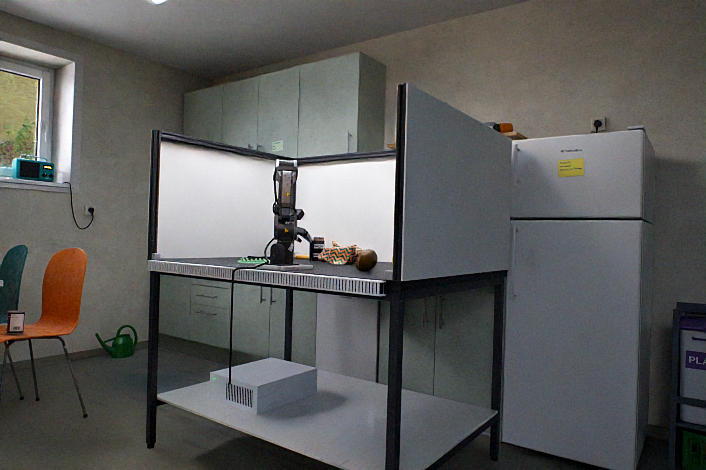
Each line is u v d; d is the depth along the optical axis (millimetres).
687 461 2113
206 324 3661
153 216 2208
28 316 3381
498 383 2176
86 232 3697
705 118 2392
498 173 2076
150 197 2216
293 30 3440
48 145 3742
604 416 2040
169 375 3345
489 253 2007
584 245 2103
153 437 2210
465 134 1793
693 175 2417
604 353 2047
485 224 1966
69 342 3607
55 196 3512
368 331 2816
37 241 3421
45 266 3466
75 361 3612
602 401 2046
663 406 2465
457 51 3167
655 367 2491
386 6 3041
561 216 2162
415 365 2647
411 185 1478
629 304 1998
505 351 2290
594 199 2085
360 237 2681
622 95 2609
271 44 3705
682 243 2437
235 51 3866
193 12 3191
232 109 3913
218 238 2541
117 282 3901
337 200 2779
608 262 2048
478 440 2404
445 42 3217
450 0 2937
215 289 3611
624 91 2604
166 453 2159
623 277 2014
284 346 2932
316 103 3408
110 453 2137
